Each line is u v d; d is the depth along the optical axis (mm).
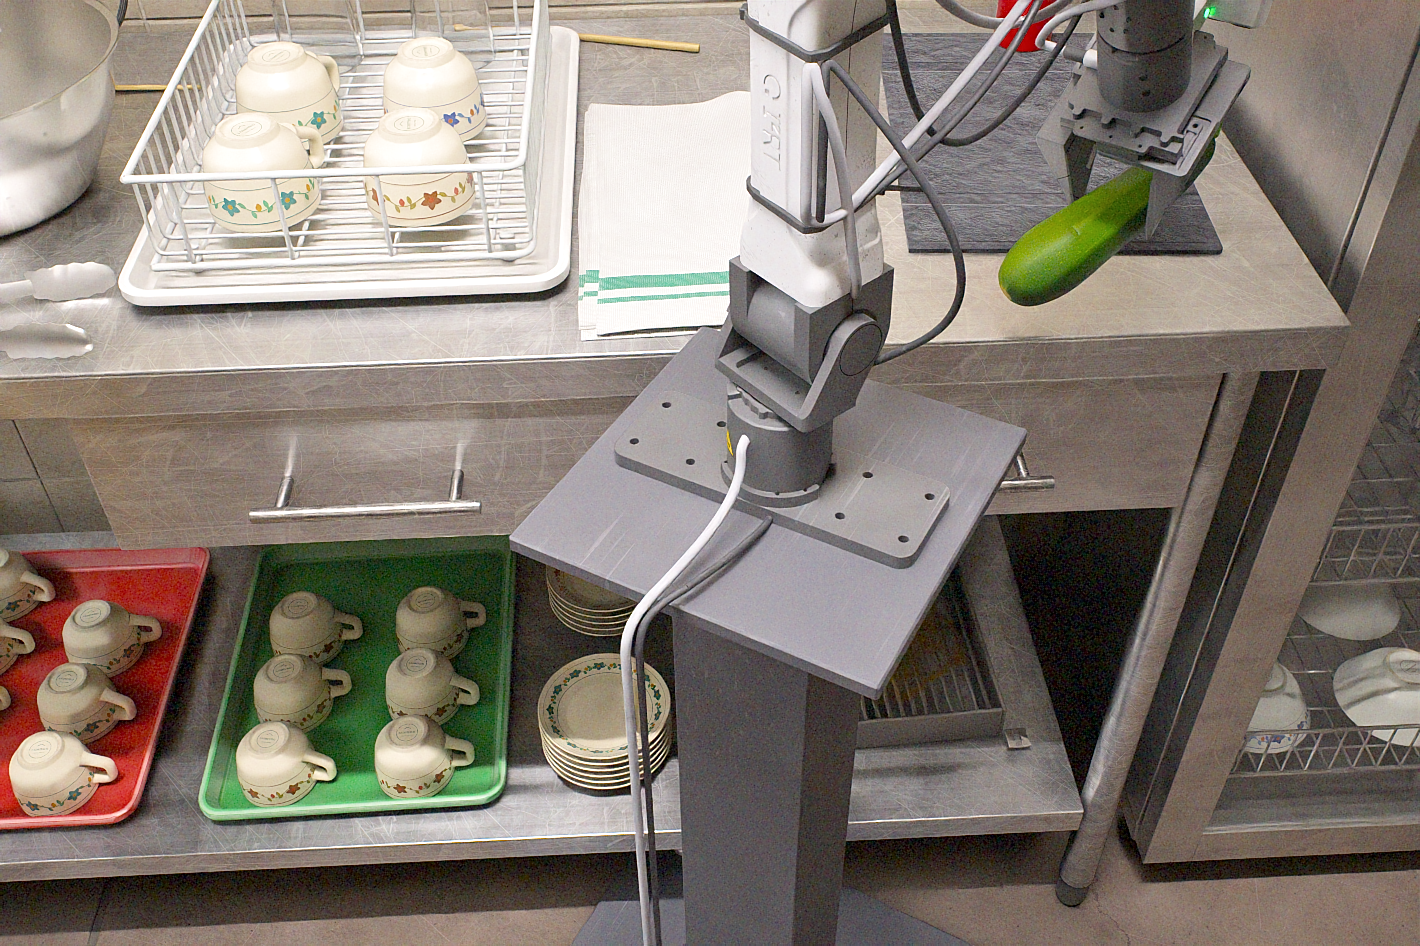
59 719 1487
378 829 1433
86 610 1574
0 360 968
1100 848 1491
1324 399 1090
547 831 1429
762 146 685
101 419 991
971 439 865
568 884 1606
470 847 1428
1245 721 1372
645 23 1362
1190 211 1088
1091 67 897
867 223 717
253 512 1005
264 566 1690
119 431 999
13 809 1454
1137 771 1542
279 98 1095
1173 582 1203
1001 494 1085
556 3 1364
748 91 1254
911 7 1384
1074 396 1021
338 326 993
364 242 1071
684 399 882
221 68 1256
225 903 1593
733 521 813
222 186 1013
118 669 1581
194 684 1578
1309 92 1075
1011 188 1117
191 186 1088
